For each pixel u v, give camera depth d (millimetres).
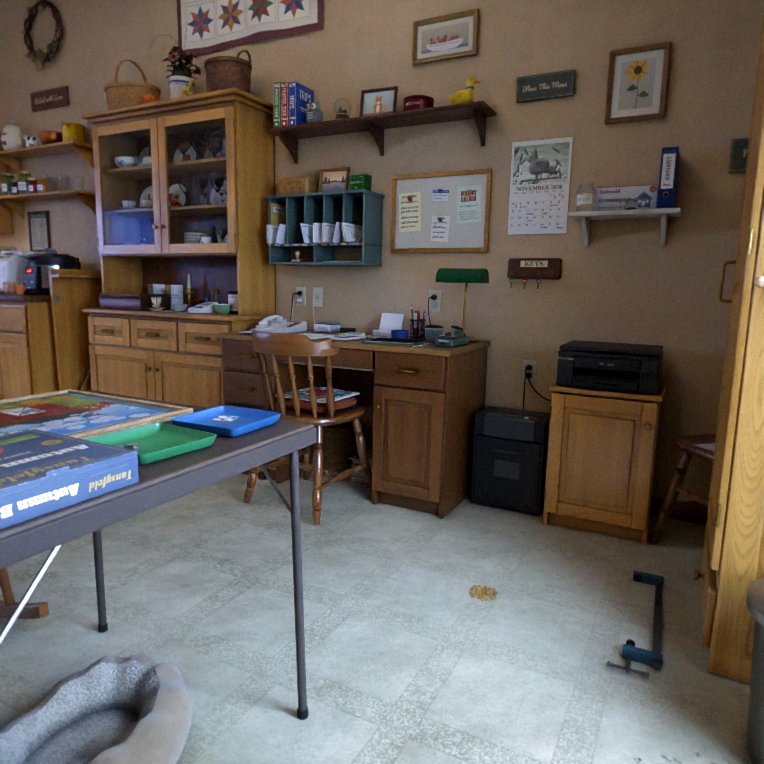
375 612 1861
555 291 2802
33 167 4481
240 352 3013
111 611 1836
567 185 2711
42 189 4265
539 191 2772
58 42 4123
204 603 1893
